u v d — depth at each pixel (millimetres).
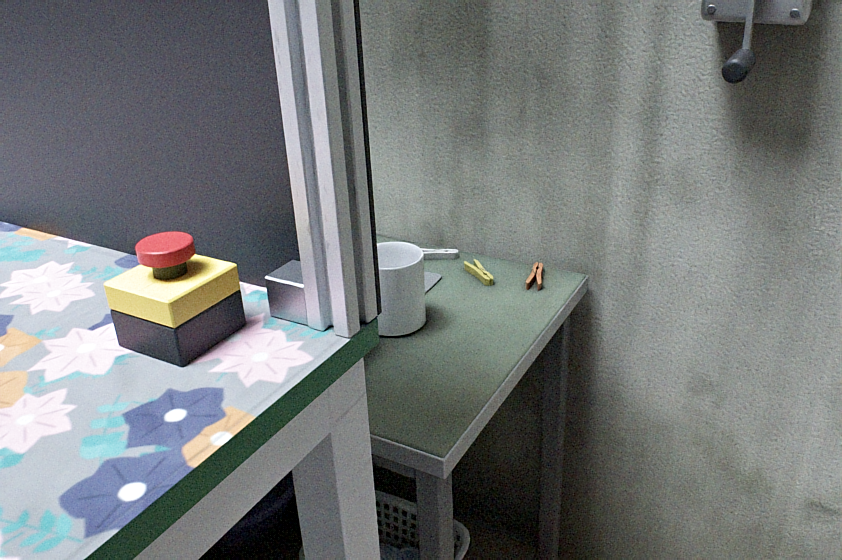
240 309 561
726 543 1144
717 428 1072
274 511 1225
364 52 1107
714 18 783
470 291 1021
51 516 388
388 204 1200
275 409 481
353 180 517
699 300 1007
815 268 915
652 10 888
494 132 1055
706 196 946
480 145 1074
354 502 621
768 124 876
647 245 1011
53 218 744
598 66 946
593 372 1137
